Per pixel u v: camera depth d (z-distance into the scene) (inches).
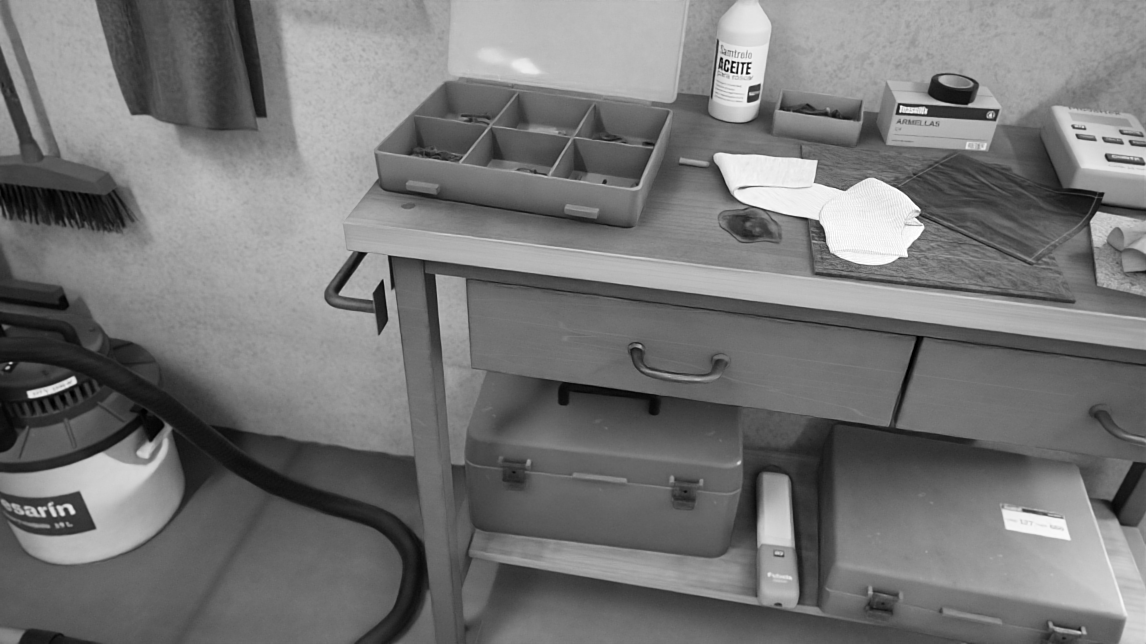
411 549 62.72
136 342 69.86
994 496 53.27
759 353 38.57
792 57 48.25
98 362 51.60
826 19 46.80
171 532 65.09
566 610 60.78
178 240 63.17
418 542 65.08
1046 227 38.09
